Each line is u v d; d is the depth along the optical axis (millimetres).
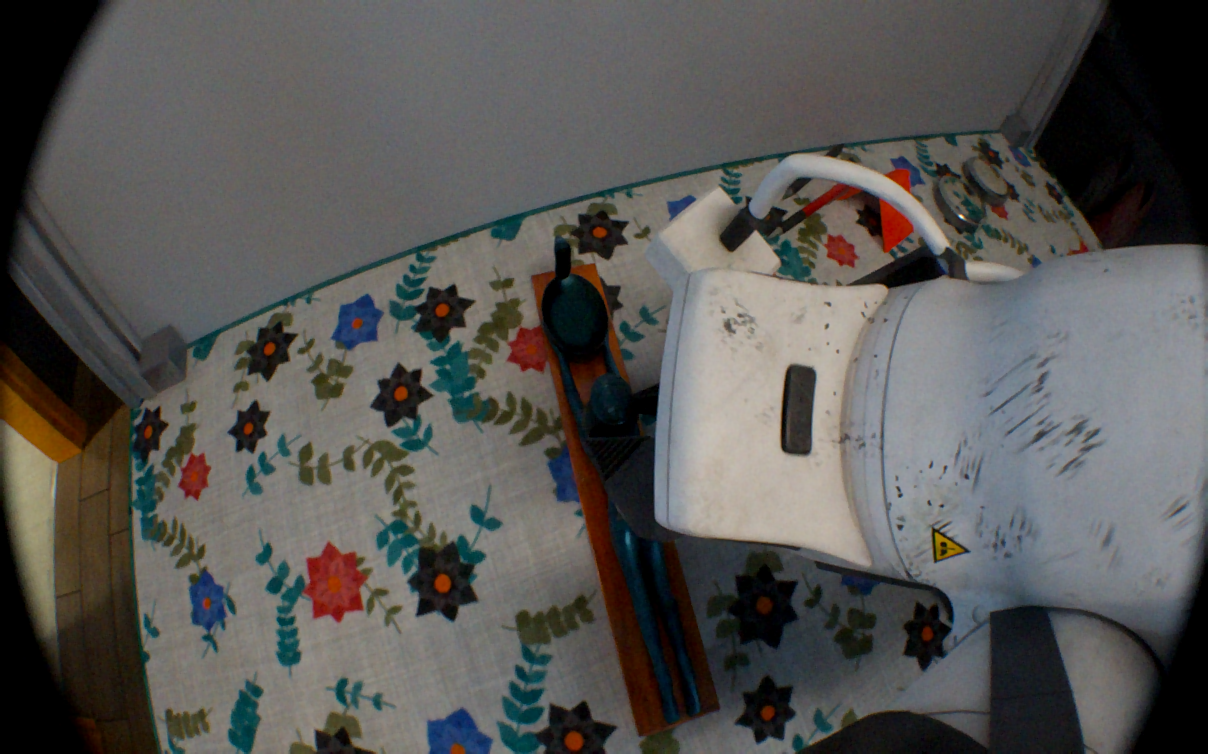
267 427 384
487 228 480
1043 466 90
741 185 526
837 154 554
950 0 422
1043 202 597
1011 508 99
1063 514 86
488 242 473
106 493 1063
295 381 403
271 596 328
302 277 429
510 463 388
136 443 363
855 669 334
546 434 399
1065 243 564
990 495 106
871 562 148
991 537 108
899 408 127
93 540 997
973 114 608
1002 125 650
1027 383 95
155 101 237
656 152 492
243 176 324
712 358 138
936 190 547
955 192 564
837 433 143
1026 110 620
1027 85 585
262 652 310
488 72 359
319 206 383
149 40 203
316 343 420
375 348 421
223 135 290
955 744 66
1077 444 82
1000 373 104
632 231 488
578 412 369
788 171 151
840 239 505
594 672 330
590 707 319
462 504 372
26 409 852
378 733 298
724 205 193
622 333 440
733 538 137
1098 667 73
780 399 140
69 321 275
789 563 367
